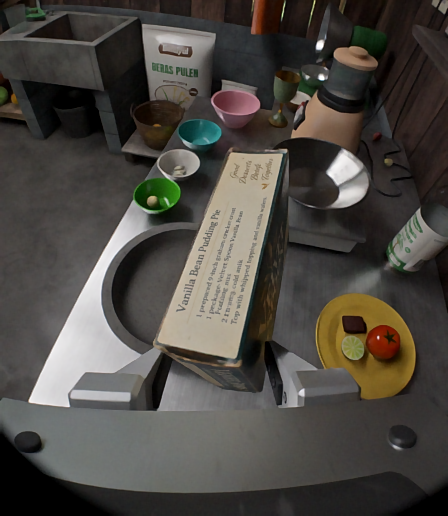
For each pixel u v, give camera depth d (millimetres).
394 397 71
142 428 59
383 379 447
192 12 1554
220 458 52
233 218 130
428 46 450
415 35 507
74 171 1714
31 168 1683
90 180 1686
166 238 523
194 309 105
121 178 1729
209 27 1607
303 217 565
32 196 1552
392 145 907
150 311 454
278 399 99
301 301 530
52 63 1377
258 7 1383
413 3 1002
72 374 401
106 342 439
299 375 84
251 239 121
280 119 870
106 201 1605
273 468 50
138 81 1819
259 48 1659
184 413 65
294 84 769
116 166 1787
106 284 434
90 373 78
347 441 57
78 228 1469
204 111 880
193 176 696
